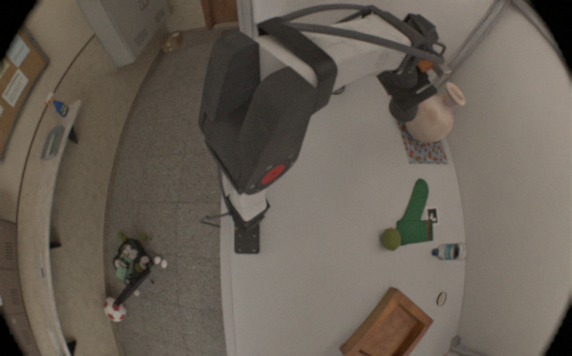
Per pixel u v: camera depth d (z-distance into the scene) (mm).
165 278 1183
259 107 110
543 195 176
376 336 434
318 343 450
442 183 610
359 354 396
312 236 536
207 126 169
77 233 833
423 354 423
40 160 477
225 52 109
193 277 1209
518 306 183
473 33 302
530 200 236
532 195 227
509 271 284
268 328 458
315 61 106
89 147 983
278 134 116
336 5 130
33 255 353
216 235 1302
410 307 438
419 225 556
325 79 114
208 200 1362
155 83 1647
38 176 467
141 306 1090
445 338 436
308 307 482
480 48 322
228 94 139
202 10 1607
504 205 360
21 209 305
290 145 147
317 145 609
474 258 482
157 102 1575
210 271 1232
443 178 616
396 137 643
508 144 327
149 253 1220
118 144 1372
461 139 580
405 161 619
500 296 289
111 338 847
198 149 1460
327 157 601
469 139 532
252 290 487
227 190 559
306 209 555
